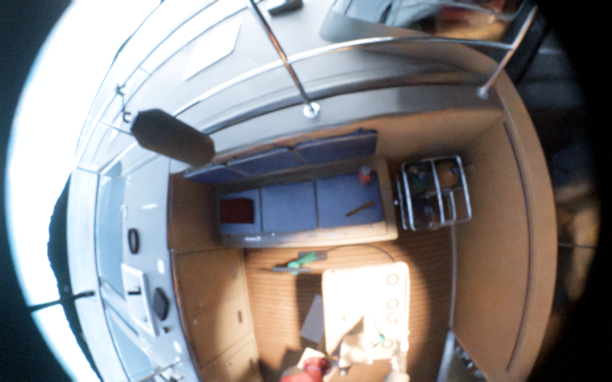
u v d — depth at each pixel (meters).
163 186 1.062
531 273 0.358
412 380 1.020
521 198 0.475
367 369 1.212
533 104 0.291
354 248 1.511
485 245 0.785
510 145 0.513
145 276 1.019
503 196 0.616
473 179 0.915
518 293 0.412
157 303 0.898
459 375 0.838
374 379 1.156
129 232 1.154
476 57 0.465
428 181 1.034
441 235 1.284
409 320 1.222
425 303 1.211
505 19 0.207
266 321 1.625
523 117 0.371
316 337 1.434
